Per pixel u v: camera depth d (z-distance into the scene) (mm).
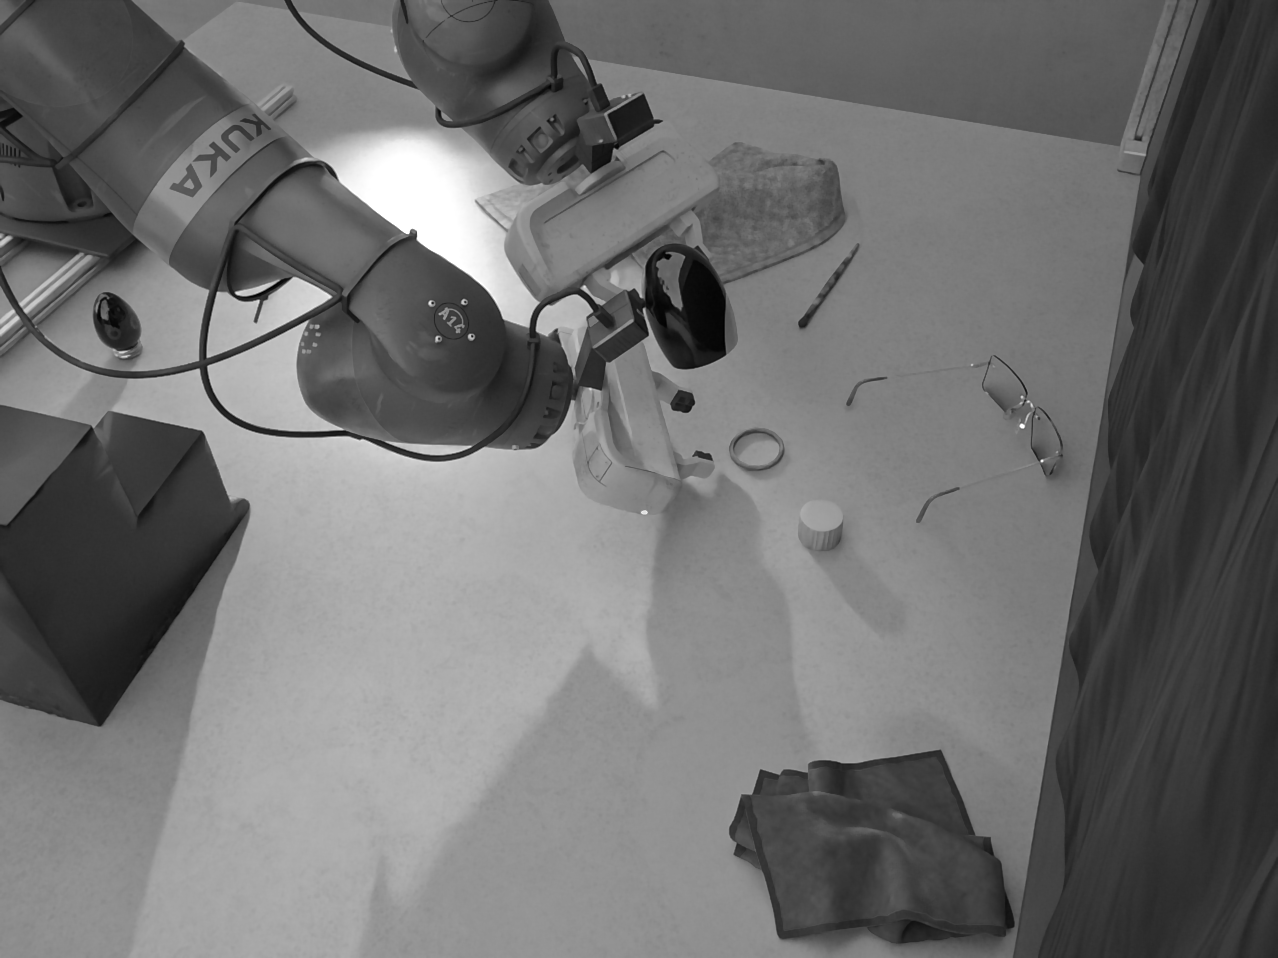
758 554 979
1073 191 1341
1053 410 1091
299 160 855
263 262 835
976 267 1246
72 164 831
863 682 889
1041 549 975
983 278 1232
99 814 827
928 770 834
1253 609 451
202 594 963
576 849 801
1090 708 768
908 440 1068
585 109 948
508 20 899
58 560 791
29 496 753
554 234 943
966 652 906
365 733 868
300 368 902
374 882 788
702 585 957
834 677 893
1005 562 967
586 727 867
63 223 1296
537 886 783
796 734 859
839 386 1121
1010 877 780
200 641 930
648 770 841
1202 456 618
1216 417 605
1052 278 1230
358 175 1400
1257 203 705
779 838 769
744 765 842
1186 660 539
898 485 1029
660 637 922
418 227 1321
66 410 1122
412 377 837
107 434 928
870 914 753
